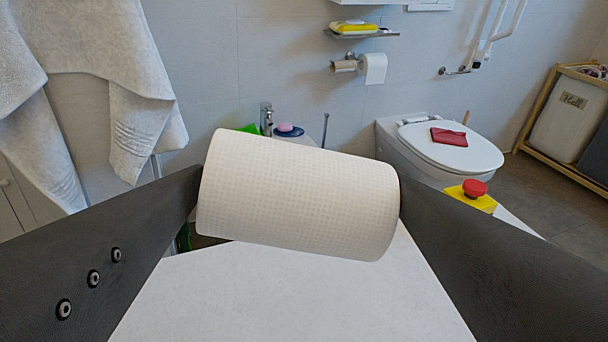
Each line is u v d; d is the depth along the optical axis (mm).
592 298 58
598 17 1962
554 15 1812
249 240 135
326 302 494
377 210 131
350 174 133
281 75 1384
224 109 1368
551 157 2144
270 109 1318
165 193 109
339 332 458
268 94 1408
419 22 1505
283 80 1400
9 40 498
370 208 130
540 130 2166
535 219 1790
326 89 1505
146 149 668
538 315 60
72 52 572
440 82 1752
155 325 449
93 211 87
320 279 526
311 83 1459
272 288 507
